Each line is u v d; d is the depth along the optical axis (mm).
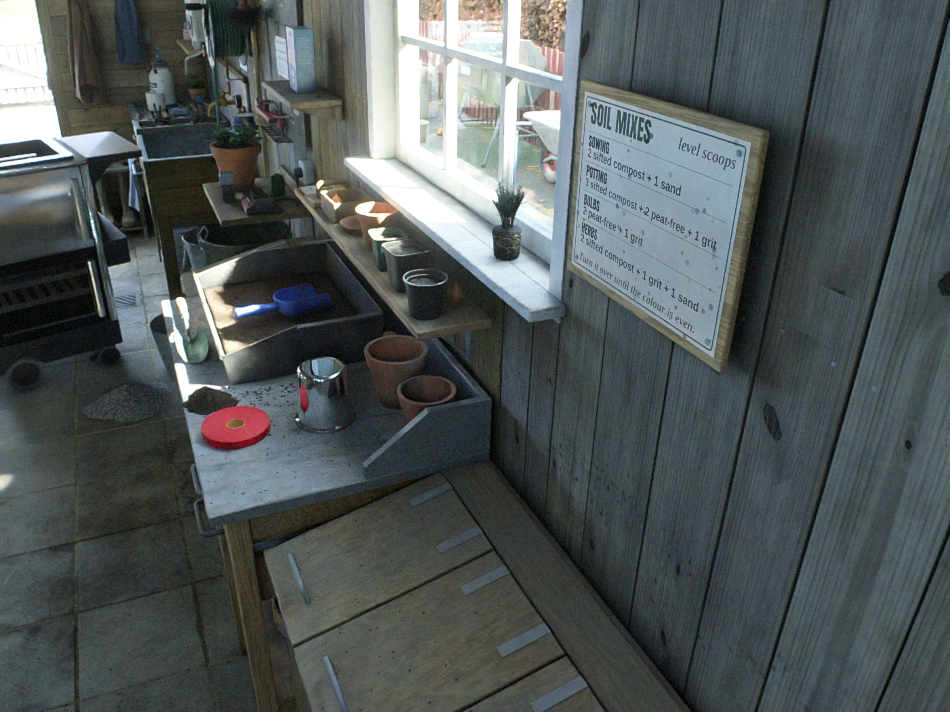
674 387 1084
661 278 1015
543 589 1366
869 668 839
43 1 4808
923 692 775
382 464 1606
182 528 2742
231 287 2380
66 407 3430
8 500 2847
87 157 3391
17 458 3082
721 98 899
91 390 3564
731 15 860
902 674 797
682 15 933
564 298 1329
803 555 913
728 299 905
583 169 1141
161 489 2933
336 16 2283
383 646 1309
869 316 768
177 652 2255
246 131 3165
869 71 714
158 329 3709
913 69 673
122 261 3654
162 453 3140
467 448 1681
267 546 1689
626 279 1090
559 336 1375
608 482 1298
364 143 2241
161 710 2077
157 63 4990
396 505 1593
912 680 786
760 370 922
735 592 1036
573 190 1178
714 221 902
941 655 748
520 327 1507
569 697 1165
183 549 2646
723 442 1007
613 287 1124
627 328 1166
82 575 2519
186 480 2986
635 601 1283
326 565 1491
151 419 3362
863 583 829
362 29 2078
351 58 2218
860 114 732
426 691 1222
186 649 2266
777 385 900
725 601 1060
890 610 801
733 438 987
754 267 900
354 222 2078
